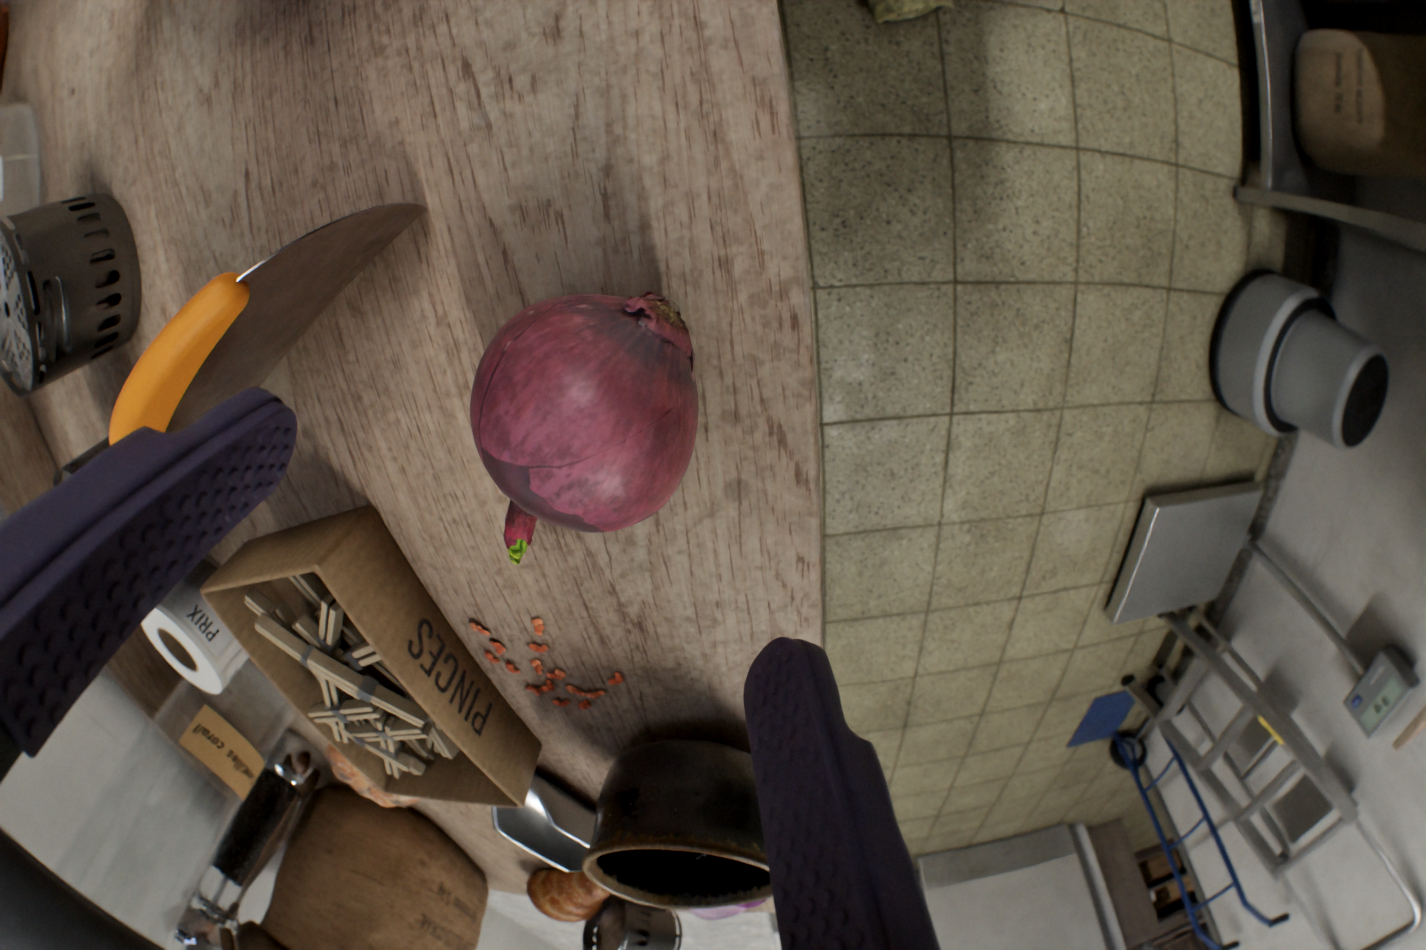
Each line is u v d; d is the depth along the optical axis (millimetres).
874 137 836
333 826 359
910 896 61
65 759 195
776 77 136
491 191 156
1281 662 1019
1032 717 1697
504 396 124
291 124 136
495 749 268
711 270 170
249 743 277
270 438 73
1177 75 649
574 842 378
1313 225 727
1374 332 627
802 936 61
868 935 53
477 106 140
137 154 128
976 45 714
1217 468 1129
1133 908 1841
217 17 103
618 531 225
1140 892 1906
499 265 170
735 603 243
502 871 495
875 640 1474
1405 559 569
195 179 141
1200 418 1059
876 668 1538
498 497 219
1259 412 852
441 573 244
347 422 203
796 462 205
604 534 226
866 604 1402
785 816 81
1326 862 598
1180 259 867
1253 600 1187
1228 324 884
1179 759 1310
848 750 84
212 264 163
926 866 2333
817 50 757
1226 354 905
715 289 173
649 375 130
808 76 785
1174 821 1414
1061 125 771
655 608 247
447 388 194
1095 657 1526
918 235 926
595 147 149
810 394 191
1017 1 648
